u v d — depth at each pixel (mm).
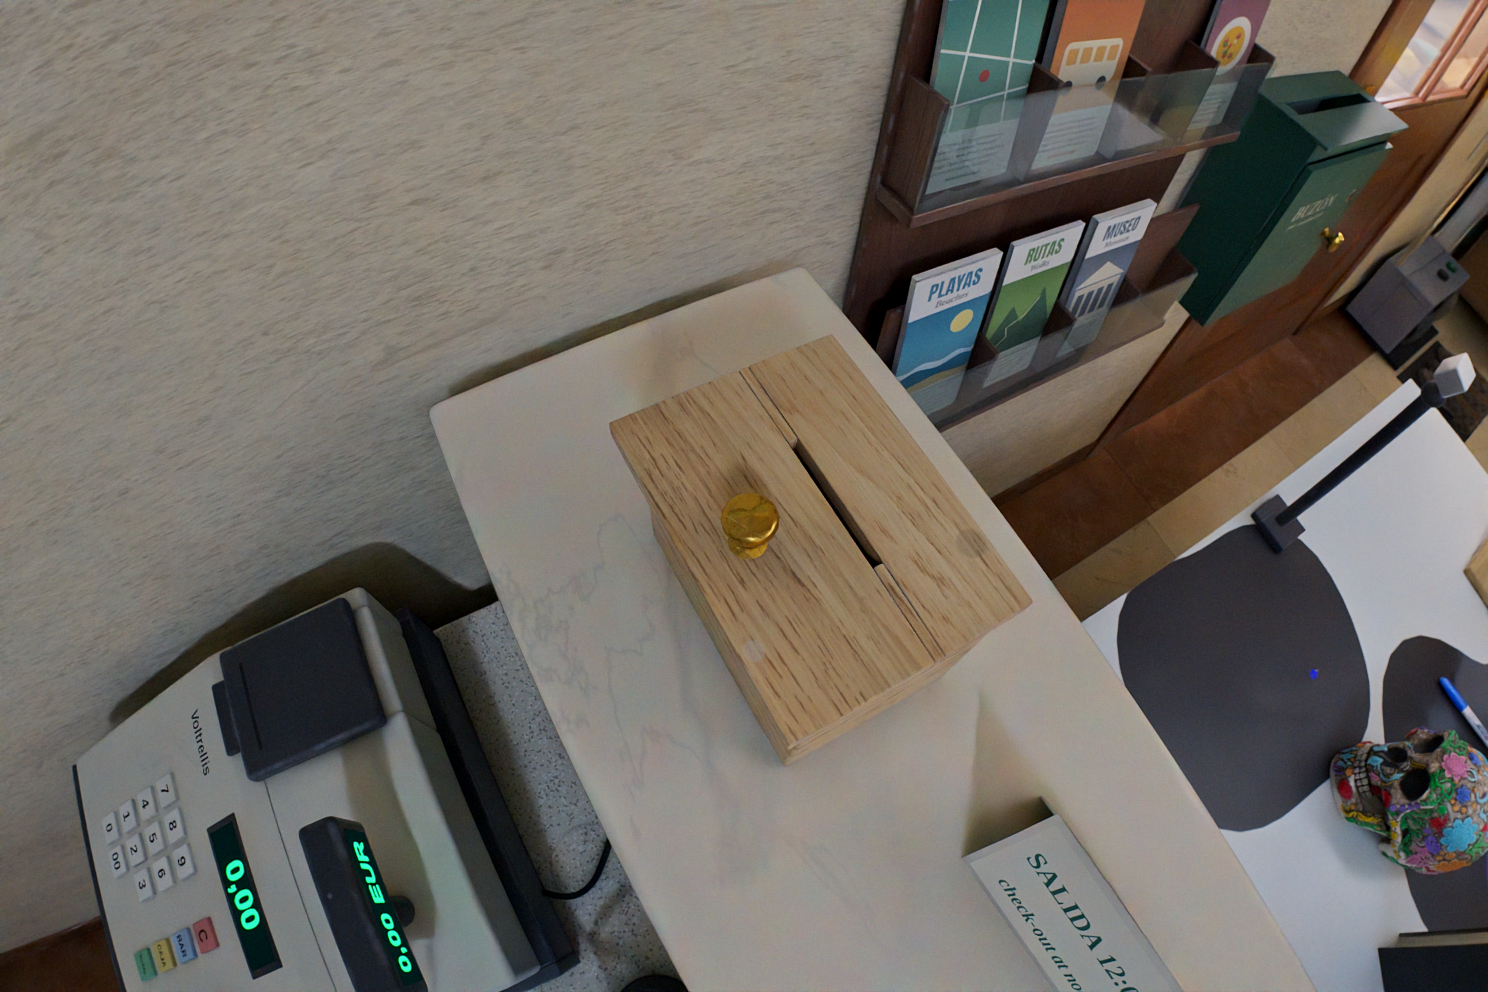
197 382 395
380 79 317
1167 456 1788
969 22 435
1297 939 561
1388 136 740
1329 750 660
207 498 473
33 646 467
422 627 642
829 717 259
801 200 553
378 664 505
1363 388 1980
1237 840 615
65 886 859
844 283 673
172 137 276
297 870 427
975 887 332
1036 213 704
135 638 539
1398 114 1020
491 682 687
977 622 279
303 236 364
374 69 311
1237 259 820
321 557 603
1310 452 1830
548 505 426
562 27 345
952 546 295
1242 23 554
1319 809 628
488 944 417
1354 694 692
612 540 417
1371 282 1981
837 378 334
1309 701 688
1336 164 690
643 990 481
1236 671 705
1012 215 686
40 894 834
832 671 268
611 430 317
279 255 365
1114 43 503
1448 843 499
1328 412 1913
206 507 479
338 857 363
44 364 317
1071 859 286
